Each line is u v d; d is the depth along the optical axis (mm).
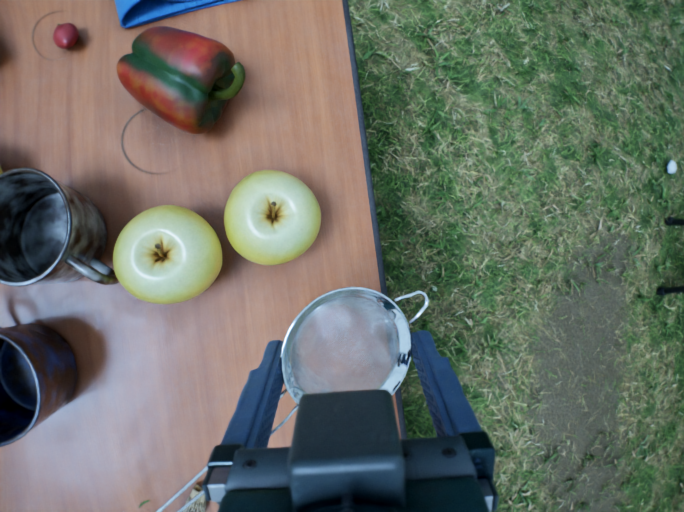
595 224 1312
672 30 1443
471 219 1230
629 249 1335
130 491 352
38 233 343
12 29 346
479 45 1261
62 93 354
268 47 393
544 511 1240
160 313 365
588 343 1289
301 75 398
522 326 1247
